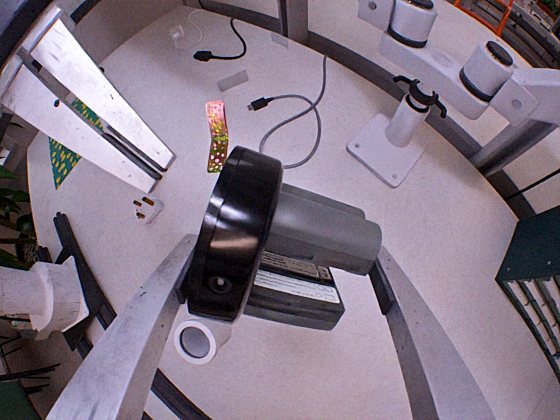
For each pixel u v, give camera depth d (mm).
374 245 85
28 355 982
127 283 351
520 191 332
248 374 300
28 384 870
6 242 495
